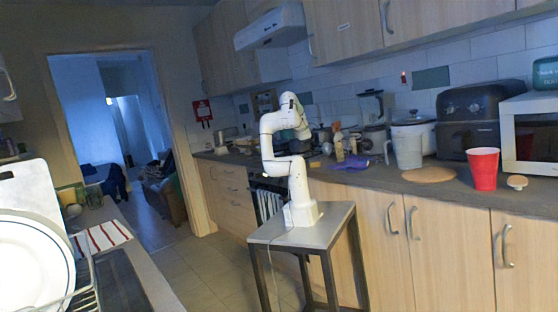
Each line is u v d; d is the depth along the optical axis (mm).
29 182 814
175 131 3111
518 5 988
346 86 2047
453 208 1055
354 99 2019
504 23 1273
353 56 1574
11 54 2406
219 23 2635
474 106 1143
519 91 1147
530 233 885
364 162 1460
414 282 1271
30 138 2494
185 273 2611
